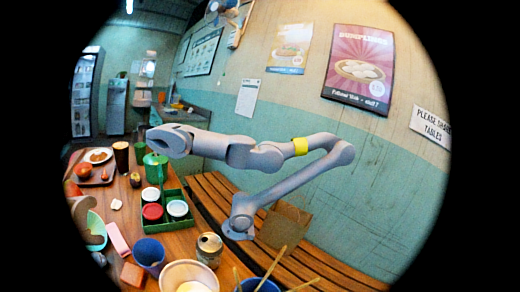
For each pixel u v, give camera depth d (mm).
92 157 409
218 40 1279
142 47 1979
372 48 418
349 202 589
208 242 258
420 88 290
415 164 348
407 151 381
